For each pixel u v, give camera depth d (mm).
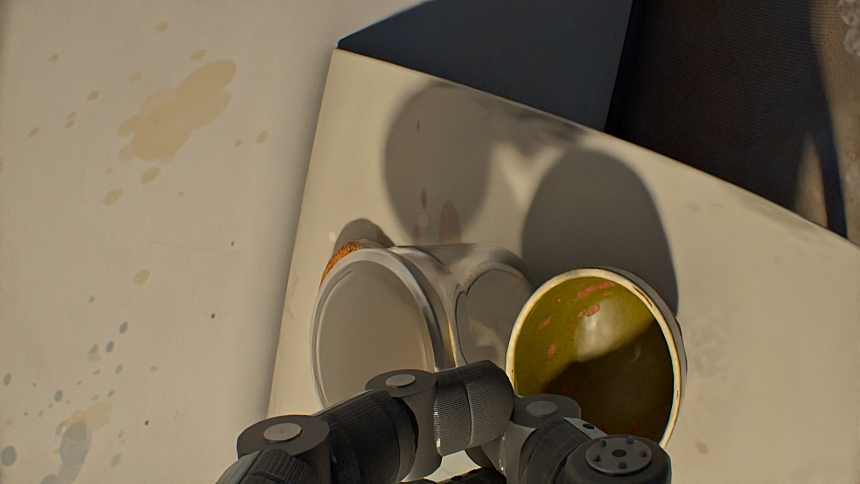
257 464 102
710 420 264
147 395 388
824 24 841
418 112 385
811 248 232
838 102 834
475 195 357
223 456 474
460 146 364
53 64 265
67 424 327
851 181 821
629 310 282
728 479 255
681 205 277
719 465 259
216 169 393
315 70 445
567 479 118
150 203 354
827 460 219
